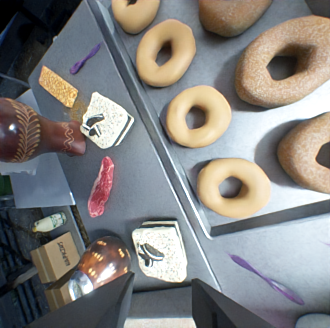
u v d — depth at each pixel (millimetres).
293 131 133
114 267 196
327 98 136
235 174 155
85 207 290
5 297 1848
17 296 2519
